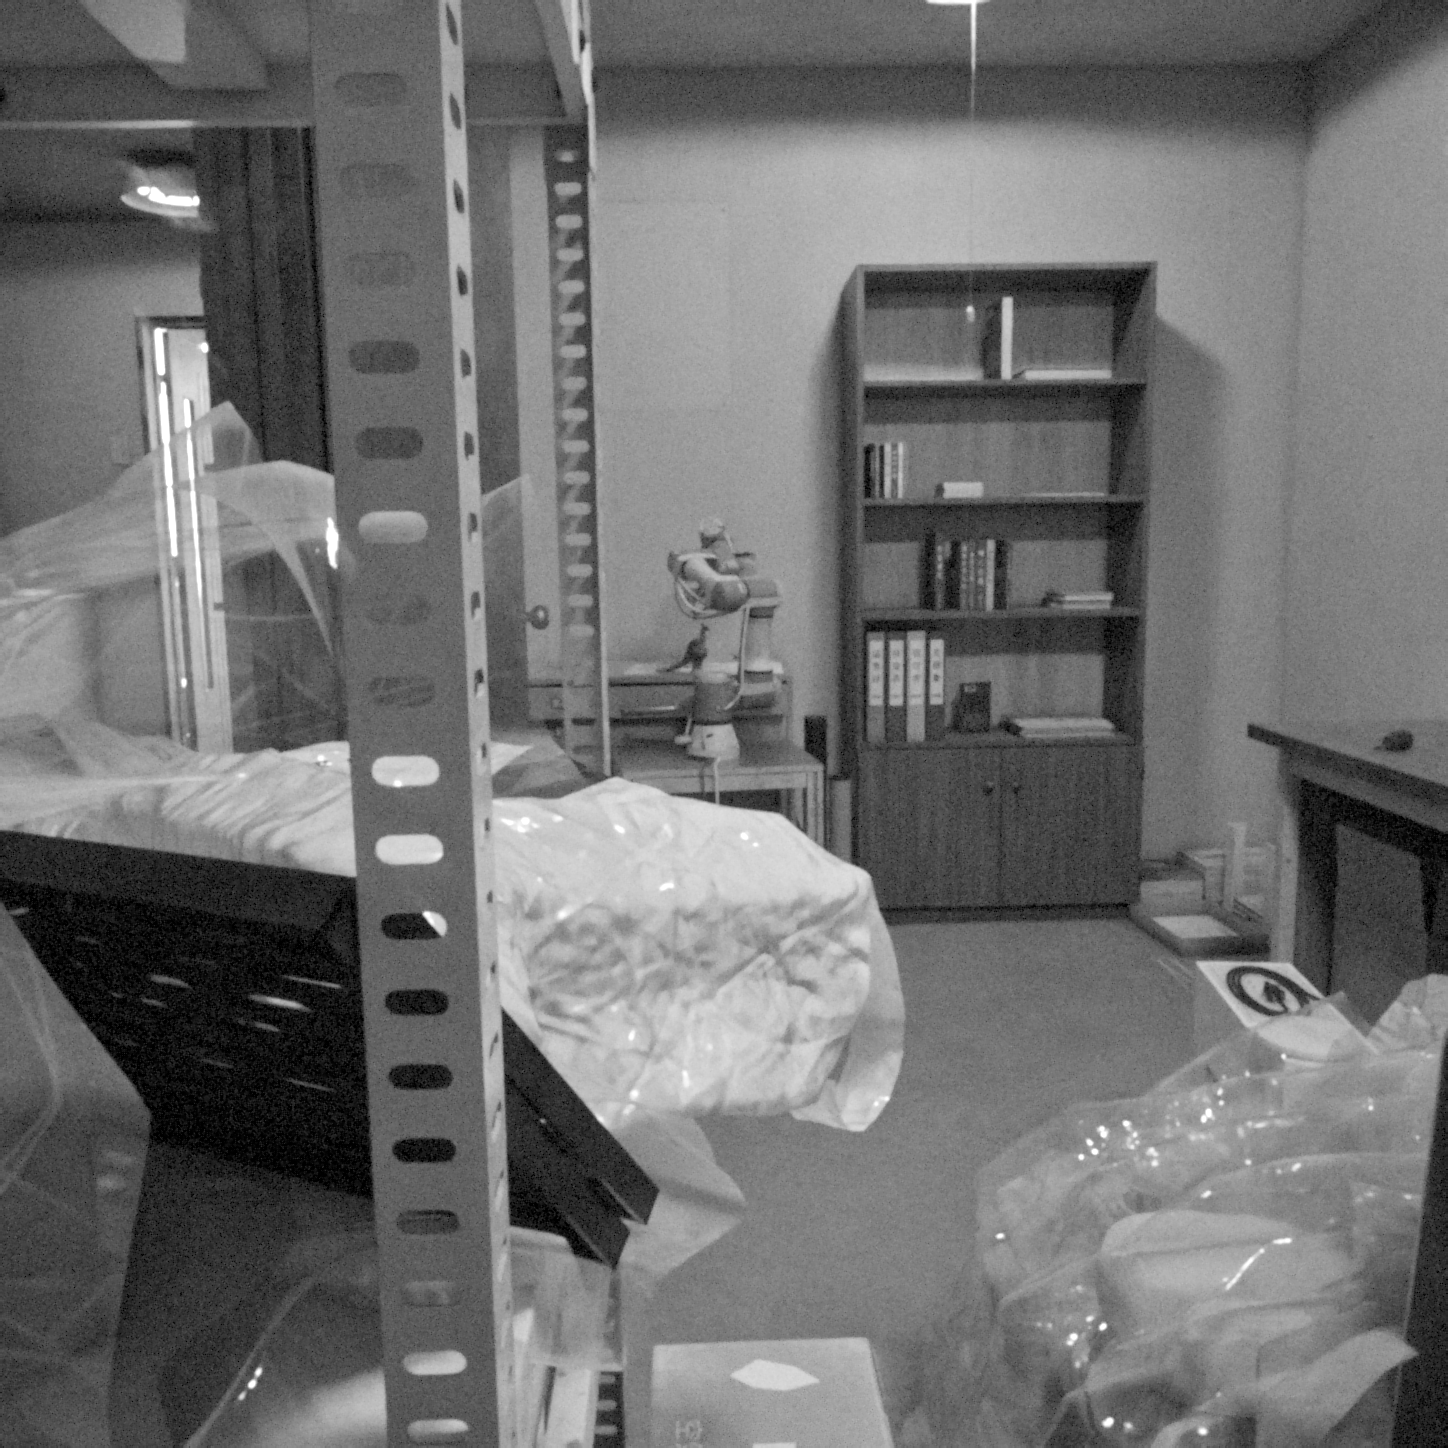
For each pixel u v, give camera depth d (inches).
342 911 12.64
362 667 12.42
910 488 148.29
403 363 77.59
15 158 170.76
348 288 11.93
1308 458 145.48
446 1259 13.29
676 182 143.66
